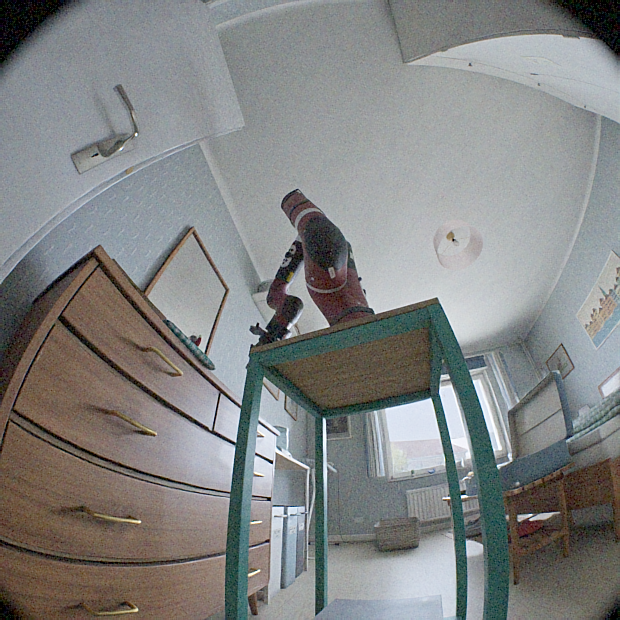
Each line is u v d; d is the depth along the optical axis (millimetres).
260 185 1669
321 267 660
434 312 390
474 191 1581
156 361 451
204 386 610
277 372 565
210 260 1431
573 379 1951
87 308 292
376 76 988
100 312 320
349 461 2874
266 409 2040
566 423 627
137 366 396
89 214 577
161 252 1007
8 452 108
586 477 420
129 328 387
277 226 1964
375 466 2544
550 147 1028
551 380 835
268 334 917
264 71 971
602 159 739
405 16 483
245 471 357
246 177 1609
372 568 1101
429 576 771
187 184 1212
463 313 2774
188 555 373
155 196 943
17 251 145
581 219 1421
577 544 321
